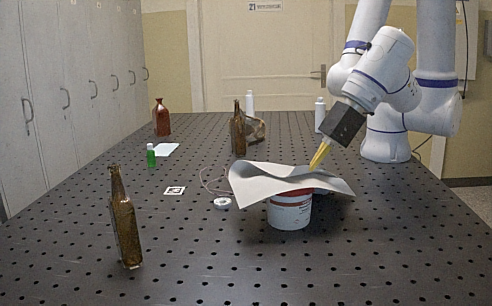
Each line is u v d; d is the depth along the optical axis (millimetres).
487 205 2539
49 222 874
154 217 903
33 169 1388
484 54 2558
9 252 724
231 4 2776
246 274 662
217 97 3006
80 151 1794
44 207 963
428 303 535
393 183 1043
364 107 770
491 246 667
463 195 2758
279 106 2985
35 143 1407
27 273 652
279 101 2973
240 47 2871
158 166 1290
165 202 990
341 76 942
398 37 732
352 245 736
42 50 1444
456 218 803
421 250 692
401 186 1018
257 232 815
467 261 631
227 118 2052
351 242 748
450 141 2817
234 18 2807
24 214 916
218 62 2921
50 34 1498
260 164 896
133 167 1288
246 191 807
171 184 1119
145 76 2805
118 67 2282
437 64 1018
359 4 988
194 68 2818
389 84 758
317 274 649
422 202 905
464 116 2744
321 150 817
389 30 745
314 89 2919
